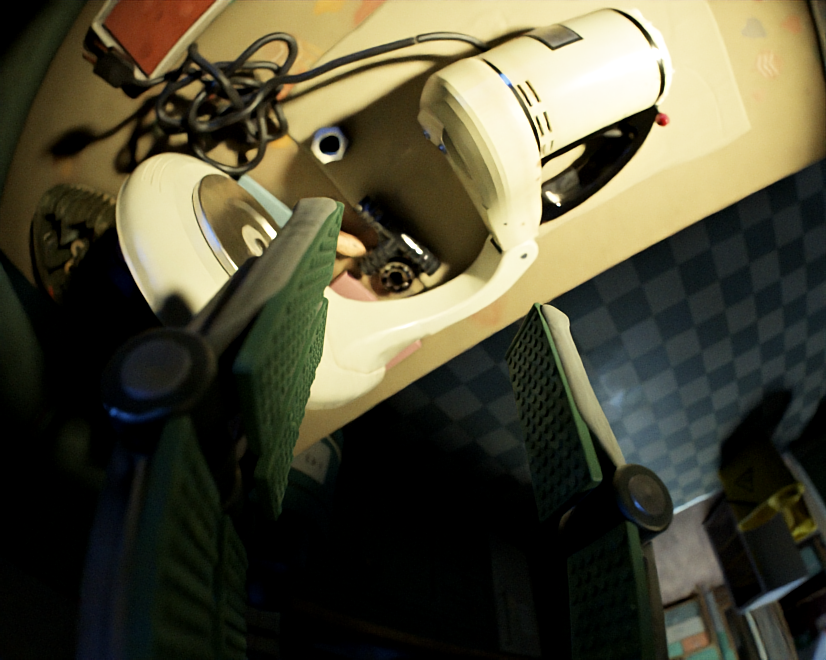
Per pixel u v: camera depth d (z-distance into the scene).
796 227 1.141
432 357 0.457
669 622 4.482
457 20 0.214
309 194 0.312
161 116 0.181
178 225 0.150
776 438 2.133
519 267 0.342
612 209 0.341
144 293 0.141
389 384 0.481
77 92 0.168
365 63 0.234
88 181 0.241
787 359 1.646
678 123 0.274
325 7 0.192
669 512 0.086
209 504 0.055
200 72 0.172
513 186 0.235
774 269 1.286
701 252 1.251
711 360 1.629
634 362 1.616
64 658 0.624
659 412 1.852
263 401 0.061
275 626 0.637
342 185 0.310
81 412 1.073
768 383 1.762
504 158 0.207
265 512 0.090
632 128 0.251
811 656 3.189
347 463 1.626
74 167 0.224
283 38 0.179
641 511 0.083
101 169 0.239
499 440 1.908
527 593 2.439
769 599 2.164
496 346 1.520
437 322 0.360
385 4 0.198
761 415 1.947
